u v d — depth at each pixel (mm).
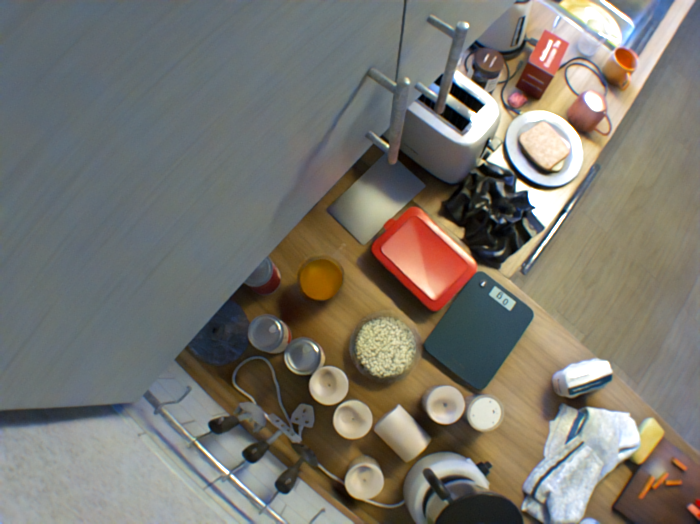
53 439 369
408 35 451
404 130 1054
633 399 1008
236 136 336
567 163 1141
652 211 2065
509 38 1146
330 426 1017
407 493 903
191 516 457
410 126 1021
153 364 505
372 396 1031
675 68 2268
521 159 1141
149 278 371
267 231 523
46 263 247
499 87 1204
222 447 733
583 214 2067
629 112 2194
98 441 440
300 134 420
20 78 156
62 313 293
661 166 2121
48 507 285
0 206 189
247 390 1038
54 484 315
